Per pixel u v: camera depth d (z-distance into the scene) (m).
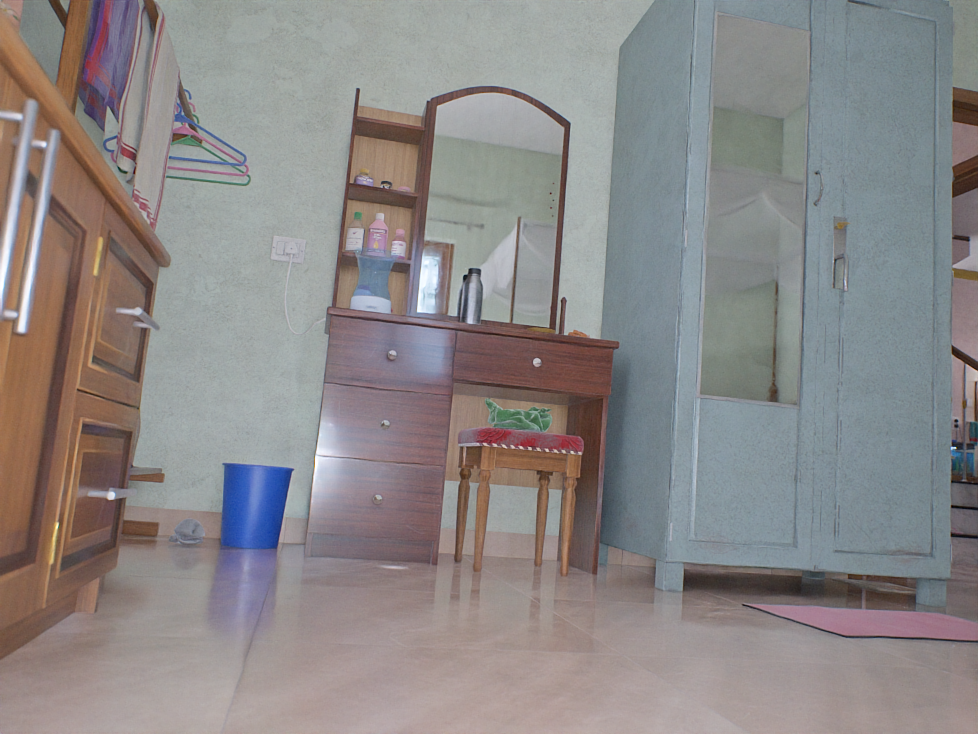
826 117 2.574
